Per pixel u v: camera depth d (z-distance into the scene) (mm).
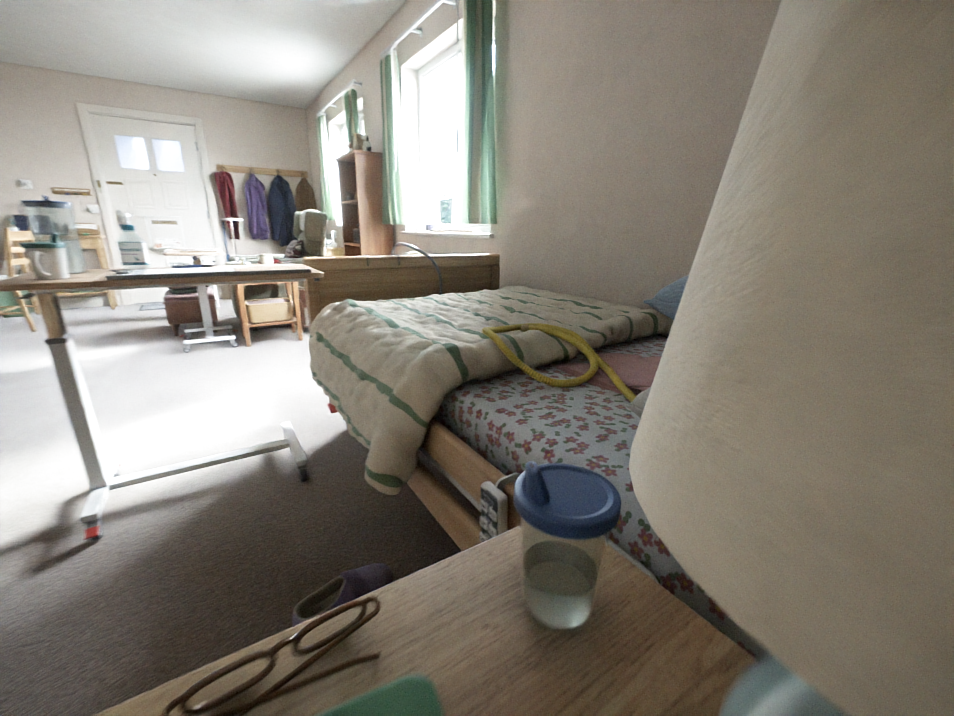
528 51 1942
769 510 91
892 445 73
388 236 3546
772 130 102
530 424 765
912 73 73
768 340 94
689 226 1426
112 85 4467
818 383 83
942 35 70
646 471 136
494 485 699
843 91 84
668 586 513
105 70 4216
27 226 4279
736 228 110
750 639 435
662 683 296
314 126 5245
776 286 93
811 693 155
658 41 1422
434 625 337
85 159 4501
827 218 84
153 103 4673
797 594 85
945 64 69
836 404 80
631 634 332
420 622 339
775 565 89
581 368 1051
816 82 90
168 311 3532
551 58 1832
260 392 2434
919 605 70
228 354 3142
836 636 79
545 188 1980
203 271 1341
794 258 90
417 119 3194
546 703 283
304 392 2444
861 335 77
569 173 1841
